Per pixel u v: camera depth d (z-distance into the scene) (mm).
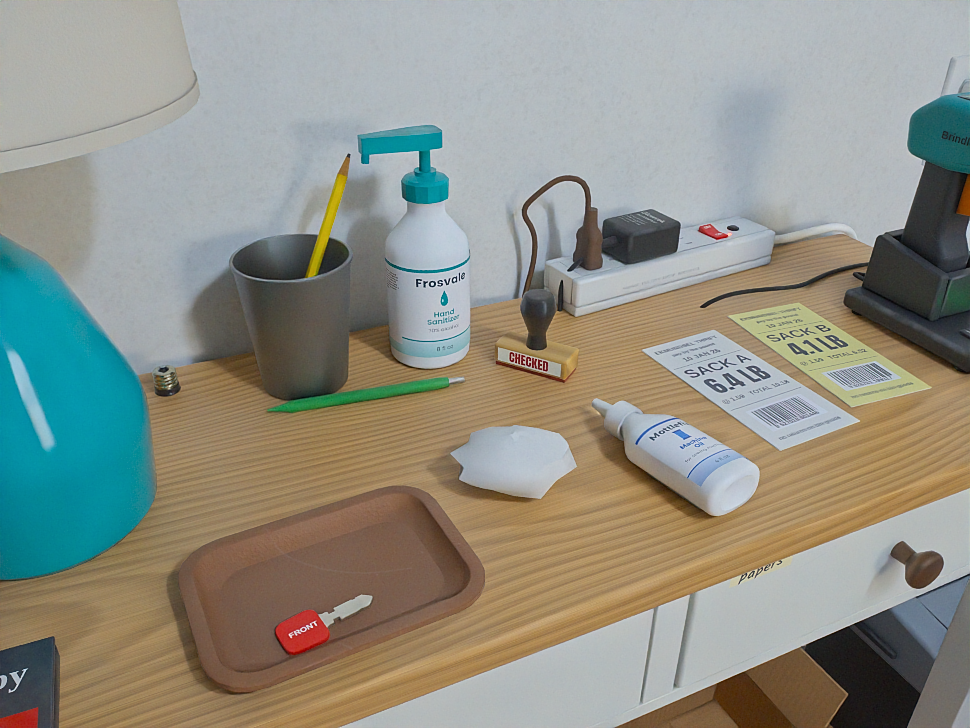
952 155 617
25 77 293
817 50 780
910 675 978
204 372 629
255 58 575
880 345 675
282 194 627
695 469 485
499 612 429
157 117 346
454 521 488
